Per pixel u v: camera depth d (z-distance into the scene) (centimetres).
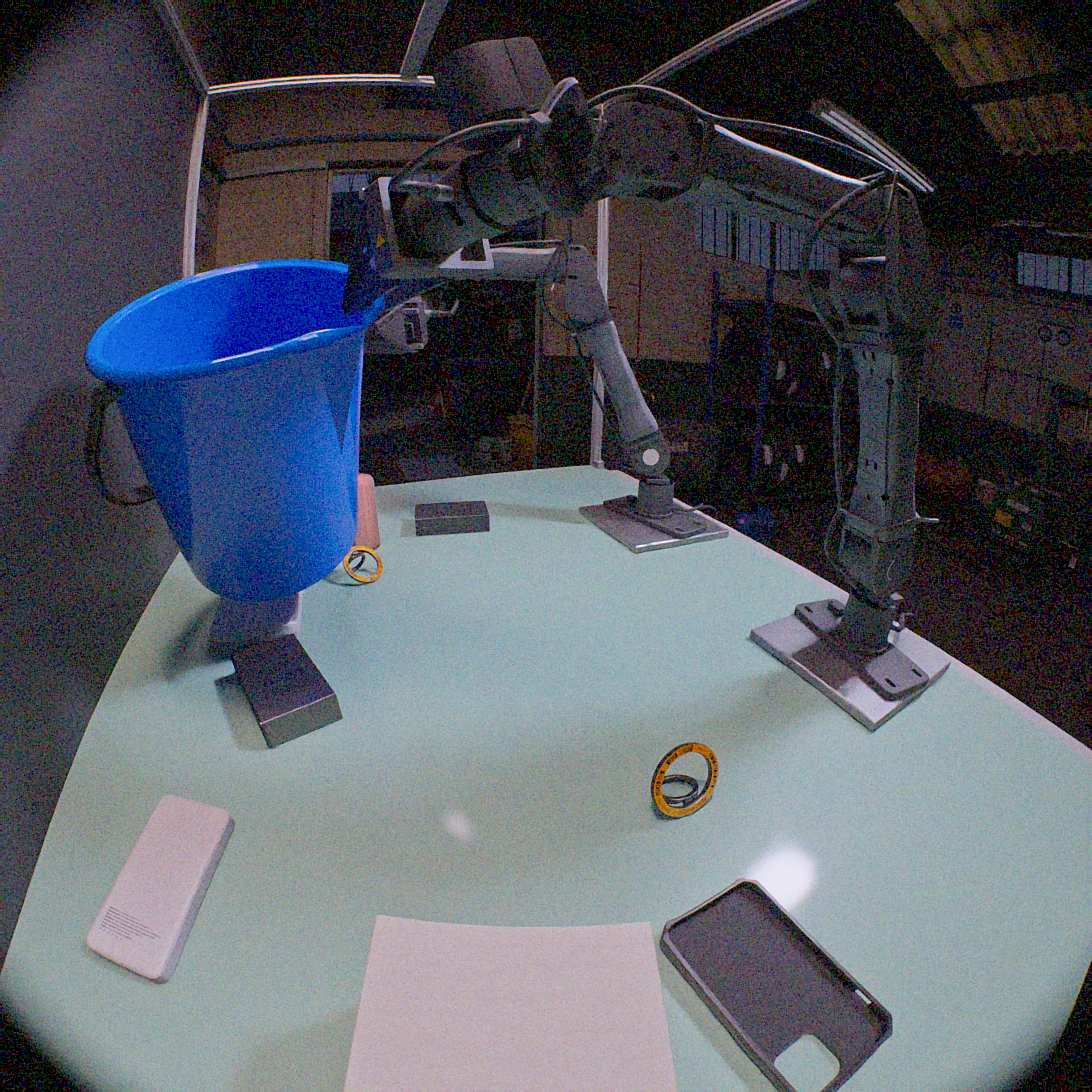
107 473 44.4
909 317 29.3
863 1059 11.5
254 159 187.1
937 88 149.1
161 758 31.2
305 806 30.4
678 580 66.5
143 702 36.9
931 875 22.2
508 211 25.5
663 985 19.3
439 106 213.2
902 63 144.0
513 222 27.2
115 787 26.8
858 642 45.4
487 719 41.4
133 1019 11.5
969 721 35.9
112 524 45.3
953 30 101.7
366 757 36.0
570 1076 9.2
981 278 303.8
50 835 20.0
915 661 44.7
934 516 383.4
